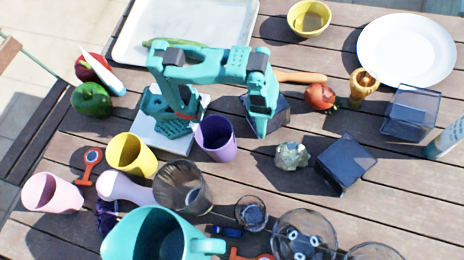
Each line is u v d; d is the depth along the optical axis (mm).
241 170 678
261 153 692
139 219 509
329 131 682
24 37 2011
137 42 863
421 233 579
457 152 624
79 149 761
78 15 2013
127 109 785
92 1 2044
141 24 887
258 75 452
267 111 534
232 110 738
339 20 791
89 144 762
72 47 1912
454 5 1120
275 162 659
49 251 674
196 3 886
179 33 853
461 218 578
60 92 1185
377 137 661
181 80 488
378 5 1686
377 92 700
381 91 700
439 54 701
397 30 746
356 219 605
